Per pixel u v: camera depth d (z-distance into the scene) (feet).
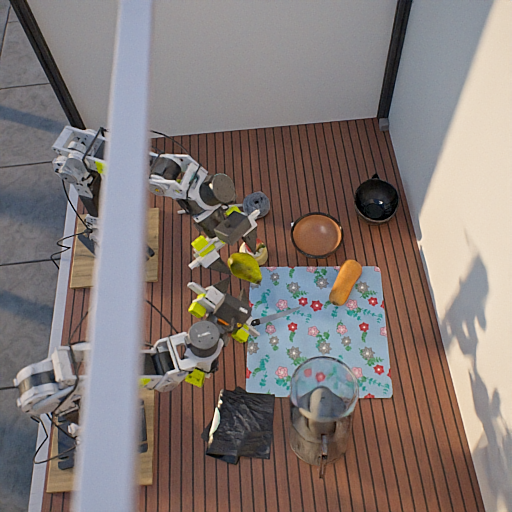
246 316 3.711
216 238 4.022
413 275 4.949
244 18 4.764
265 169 5.651
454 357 4.352
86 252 5.221
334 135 5.829
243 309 3.723
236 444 4.240
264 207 5.248
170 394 4.525
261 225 5.309
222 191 3.759
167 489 4.159
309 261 5.080
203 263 4.056
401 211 5.301
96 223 4.647
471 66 3.519
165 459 4.269
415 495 4.044
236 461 4.195
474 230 3.710
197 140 5.900
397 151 5.545
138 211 1.507
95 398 1.251
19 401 3.193
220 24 4.798
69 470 4.233
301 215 5.341
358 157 5.663
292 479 4.146
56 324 4.911
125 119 1.683
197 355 3.608
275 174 5.611
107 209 1.516
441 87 4.105
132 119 1.682
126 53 1.835
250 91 5.483
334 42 5.047
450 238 4.200
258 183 5.565
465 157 3.755
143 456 4.255
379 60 5.263
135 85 1.756
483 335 3.715
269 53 5.101
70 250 5.297
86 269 5.127
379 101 5.709
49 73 5.008
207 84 5.367
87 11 4.600
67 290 5.067
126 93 1.740
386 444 4.235
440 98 4.148
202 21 4.760
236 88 5.437
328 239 5.082
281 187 5.524
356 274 4.799
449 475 4.100
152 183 3.769
